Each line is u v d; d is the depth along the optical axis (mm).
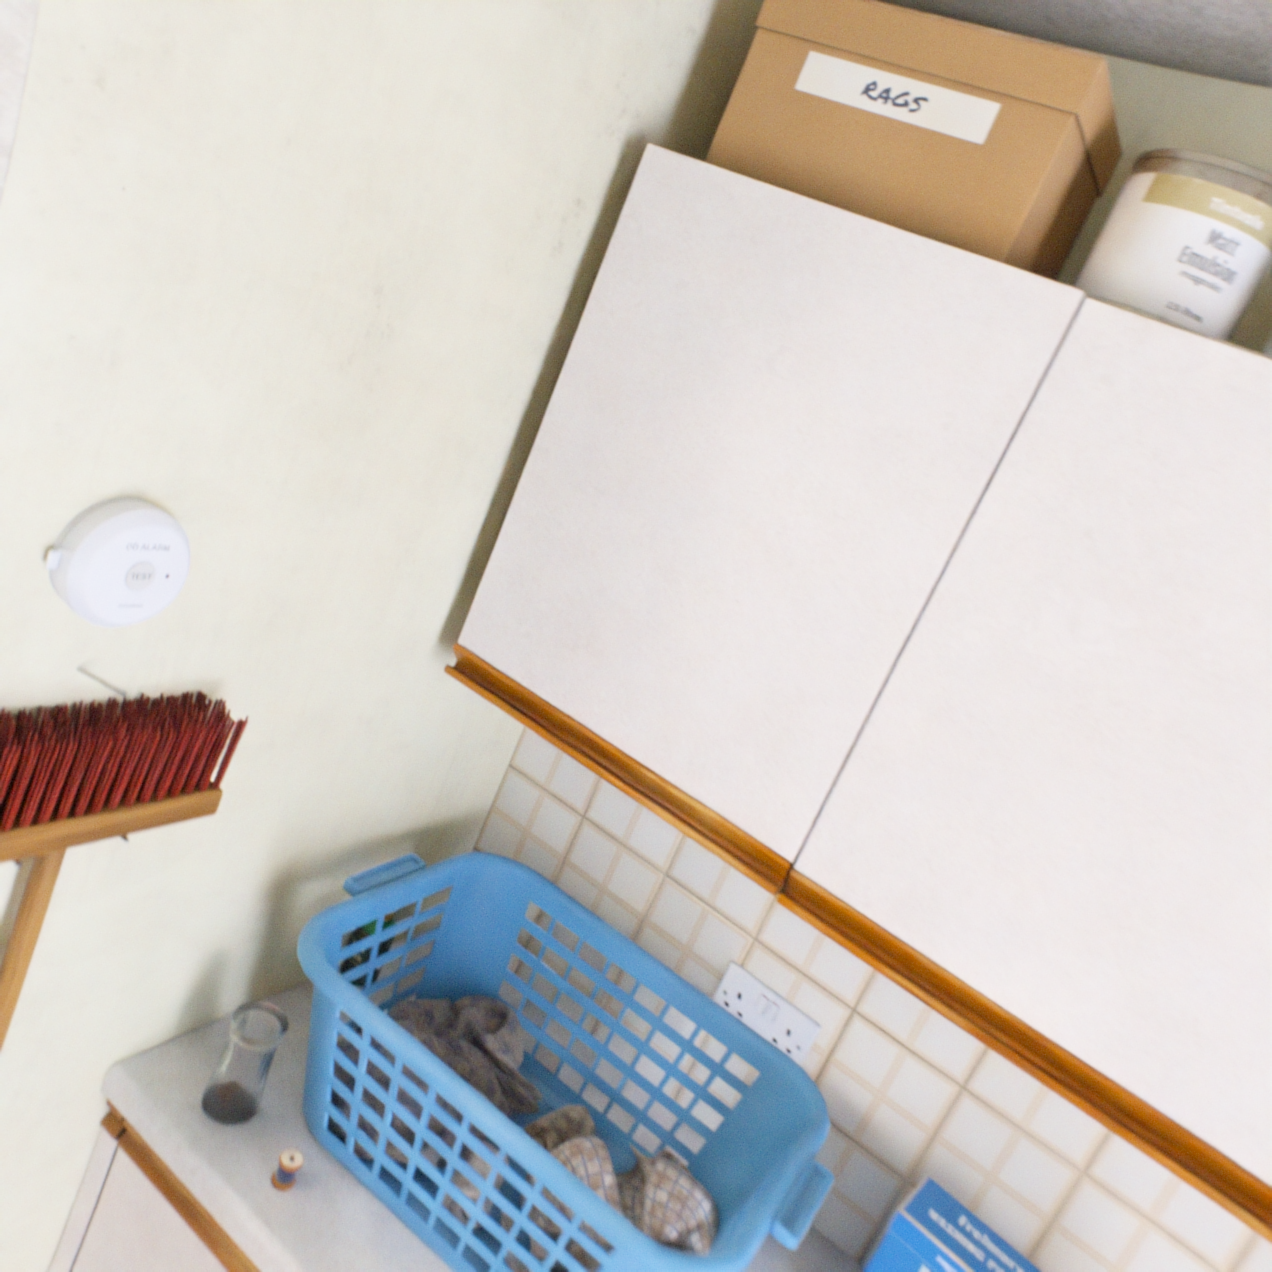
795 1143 1256
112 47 722
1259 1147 911
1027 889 994
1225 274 994
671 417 1156
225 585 1024
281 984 1441
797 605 1092
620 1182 1346
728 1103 1501
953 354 1008
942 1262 1199
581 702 1227
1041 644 979
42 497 832
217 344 893
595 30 1075
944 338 1012
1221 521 906
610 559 1201
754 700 1120
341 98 878
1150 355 927
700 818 1164
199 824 1157
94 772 924
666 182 1149
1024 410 981
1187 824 927
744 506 1117
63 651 914
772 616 1106
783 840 1110
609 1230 992
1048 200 1058
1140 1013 951
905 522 1035
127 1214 1249
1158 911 941
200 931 1246
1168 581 927
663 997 1412
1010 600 991
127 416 858
